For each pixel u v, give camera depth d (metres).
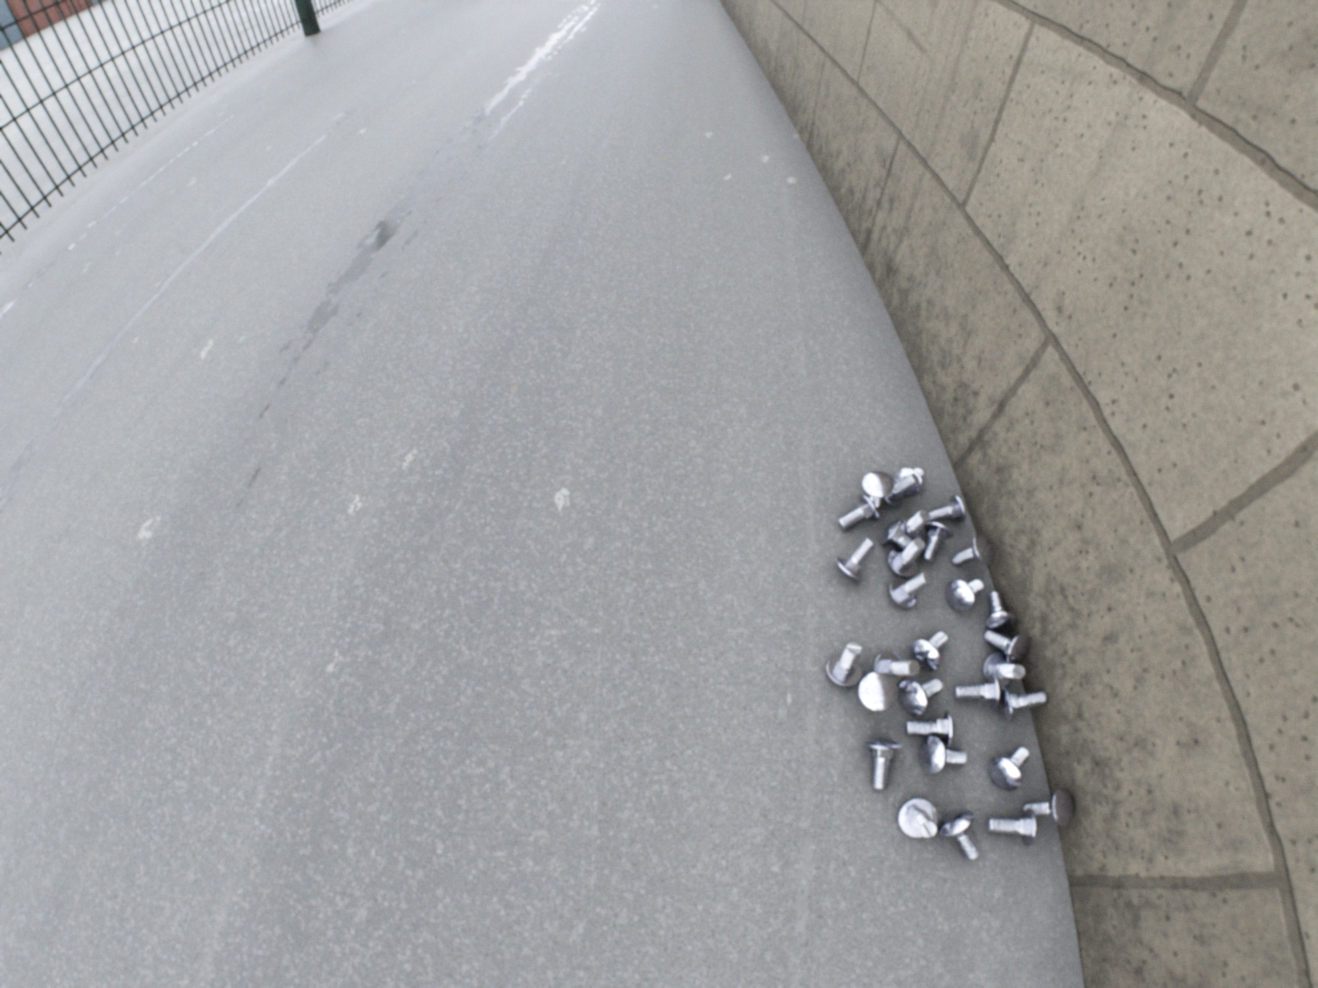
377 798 0.367
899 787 0.376
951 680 0.424
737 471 0.551
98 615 0.436
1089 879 0.299
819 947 0.311
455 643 0.444
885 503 0.530
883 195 0.693
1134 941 0.243
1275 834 0.173
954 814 0.349
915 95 0.571
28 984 0.230
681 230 0.816
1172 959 0.209
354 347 0.661
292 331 0.683
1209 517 0.248
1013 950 0.296
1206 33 0.202
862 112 0.733
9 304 0.786
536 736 0.402
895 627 0.454
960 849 0.345
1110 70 0.284
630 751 0.397
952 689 0.420
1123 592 0.315
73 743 0.360
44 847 0.301
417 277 0.747
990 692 0.399
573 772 0.387
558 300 0.711
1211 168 0.225
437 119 1.127
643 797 0.377
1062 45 0.324
